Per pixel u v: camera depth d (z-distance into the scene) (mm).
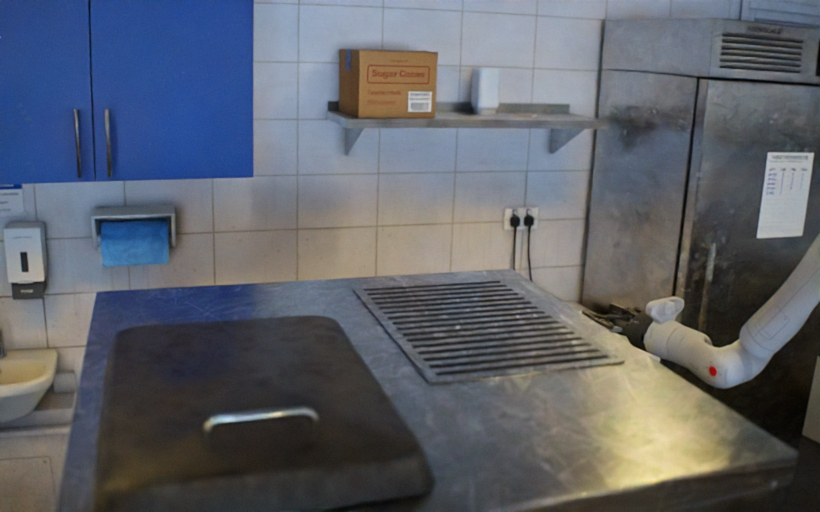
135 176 2325
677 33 2546
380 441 753
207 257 2793
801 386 2867
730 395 2763
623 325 1500
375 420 796
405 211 2972
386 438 759
